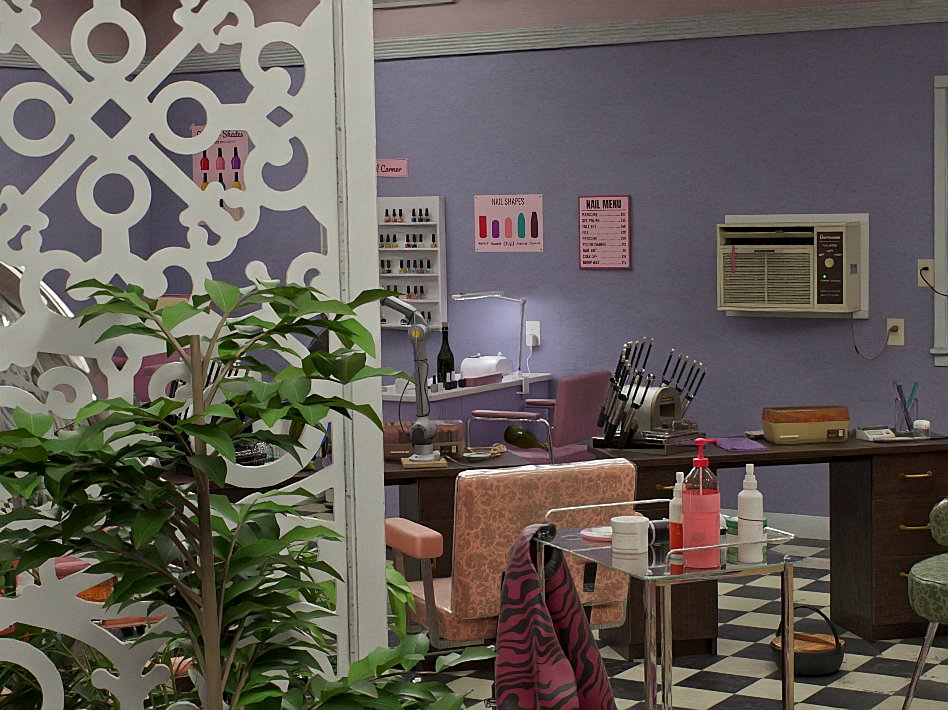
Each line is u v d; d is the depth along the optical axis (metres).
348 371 2.183
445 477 6.700
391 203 10.435
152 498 2.162
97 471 2.187
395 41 10.315
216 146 11.073
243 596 2.403
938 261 8.806
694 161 9.447
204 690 2.579
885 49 8.878
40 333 2.495
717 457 6.861
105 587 5.603
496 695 4.656
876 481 7.043
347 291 2.573
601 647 7.134
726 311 9.401
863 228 8.988
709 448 7.043
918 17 8.757
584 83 9.744
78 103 2.484
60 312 3.035
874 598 7.077
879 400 9.029
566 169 9.840
